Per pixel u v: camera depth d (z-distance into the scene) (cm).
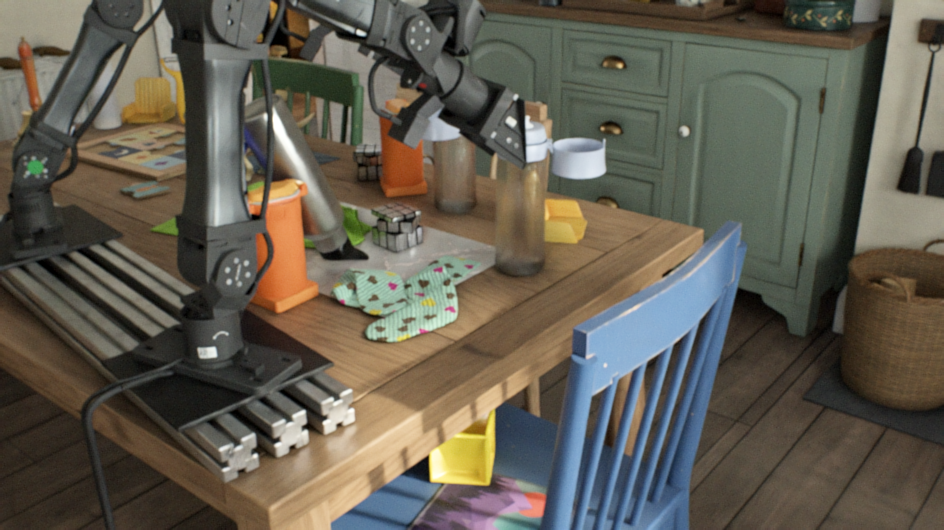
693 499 202.8
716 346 122.6
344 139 211.1
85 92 131.2
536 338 115.6
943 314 219.2
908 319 221.9
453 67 113.4
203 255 94.6
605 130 289.3
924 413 231.7
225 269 94.3
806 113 248.9
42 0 303.6
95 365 108.7
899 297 220.6
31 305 122.6
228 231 94.0
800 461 215.0
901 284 218.6
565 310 122.2
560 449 94.5
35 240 132.7
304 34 661.6
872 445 220.3
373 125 403.5
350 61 399.4
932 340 222.5
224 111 90.6
